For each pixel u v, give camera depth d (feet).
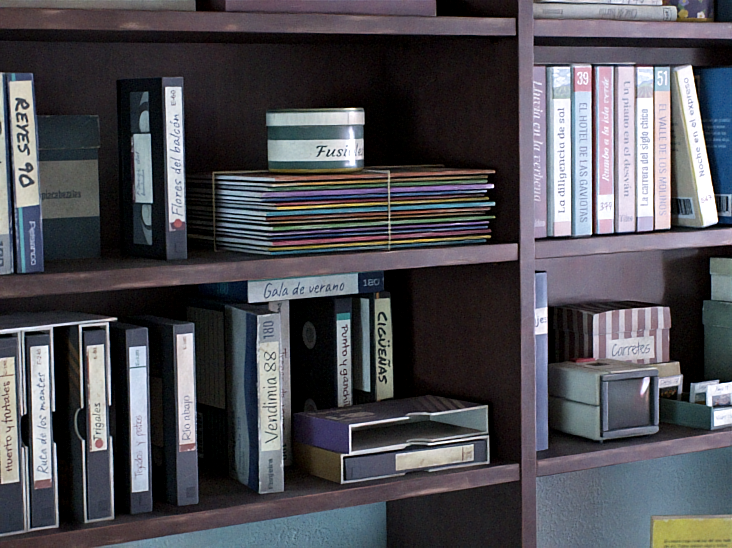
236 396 6.499
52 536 5.753
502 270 6.821
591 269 8.046
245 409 6.411
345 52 7.251
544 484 8.060
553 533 8.108
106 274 5.800
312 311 7.001
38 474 5.794
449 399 6.984
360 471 6.497
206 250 6.574
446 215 6.759
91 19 5.714
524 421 6.792
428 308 7.227
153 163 6.169
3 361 5.696
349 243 6.401
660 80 7.155
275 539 7.292
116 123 6.711
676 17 7.361
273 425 6.304
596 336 7.694
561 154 6.872
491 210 6.854
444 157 7.078
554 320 7.901
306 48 7.148
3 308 6.509
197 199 6.668
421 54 7.161
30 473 5.782
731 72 7.390
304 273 6.216
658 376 7.867
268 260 6.133
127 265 5.966
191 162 6.896
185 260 6.136
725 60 8.421
